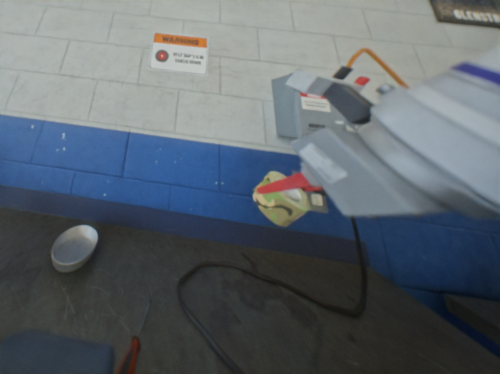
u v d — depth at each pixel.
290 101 0.545
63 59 0.690
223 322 0.294
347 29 0.727
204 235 0.496
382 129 0.119
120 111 0.621
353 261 0.475
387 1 0.773
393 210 0.093
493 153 0.078
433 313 0.360
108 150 0.579
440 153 0.091
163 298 0.320
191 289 0.344
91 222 0.505
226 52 0.695
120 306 0.298
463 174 0.085
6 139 0.593
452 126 0.089
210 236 0.496
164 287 0.341
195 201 0.530
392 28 0.727
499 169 0.077
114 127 0.603
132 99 0.635
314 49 0.697
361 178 0.107
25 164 0.567
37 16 0.759
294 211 0.182
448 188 0.094
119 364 0.230
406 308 0.364
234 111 0.618
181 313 0.300
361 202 0.105
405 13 0.751
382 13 0.752
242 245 0.488
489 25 0.718
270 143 0.583
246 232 0.498
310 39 0.712
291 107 0.538
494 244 0.492
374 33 0.719
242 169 0.558
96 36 0.724
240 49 0.699
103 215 0.514
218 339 0.270
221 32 0.726
